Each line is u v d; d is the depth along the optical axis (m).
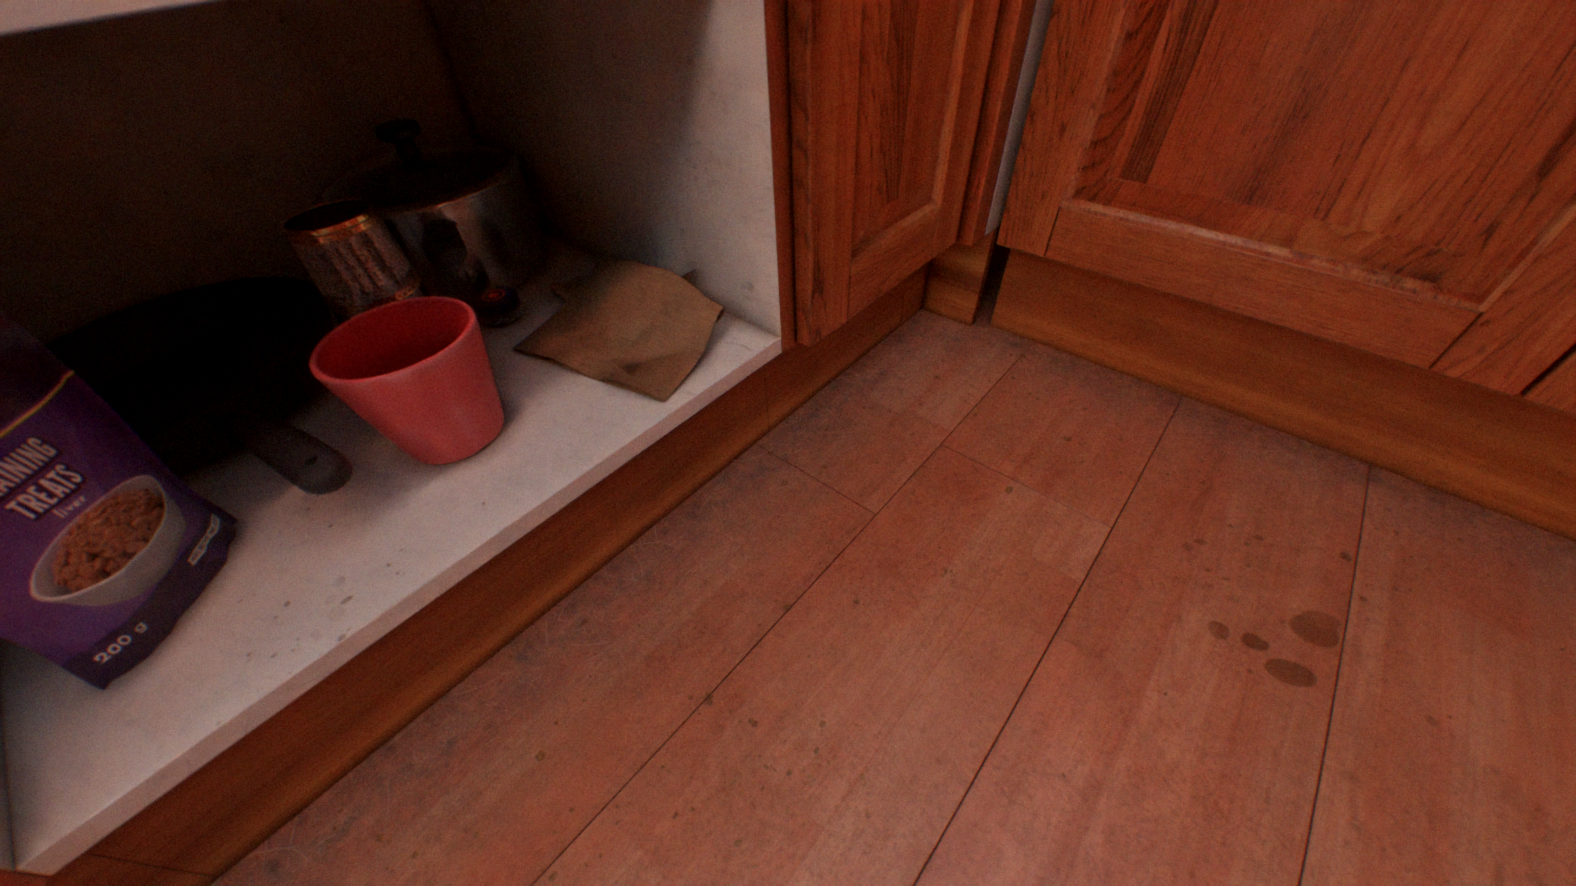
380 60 0.591
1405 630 0.462
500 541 0.377
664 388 0.468
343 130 0.594
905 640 0.480
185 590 0.336
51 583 0.271
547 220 0.702
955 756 0.413
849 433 0.668
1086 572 0.519
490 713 0.450
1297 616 0.477
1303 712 0.420
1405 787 0.380
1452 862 0.348
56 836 0.250
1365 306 0.477
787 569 0.537
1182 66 0.470
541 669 0.475
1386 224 0.441
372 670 0.396
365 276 0.403
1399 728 0.408
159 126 0.491
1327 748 0.401
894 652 0.473
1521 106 0.361
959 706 0.439
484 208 0.550
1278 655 0.453
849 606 0.506
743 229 0.473
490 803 0.403
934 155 0.563
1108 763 0.404
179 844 0.340
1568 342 0.405
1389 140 0.413
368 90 0.595
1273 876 0.350
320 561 0.361
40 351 0.280
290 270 0.615
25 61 0.419
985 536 0.553
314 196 0.601
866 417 0.687
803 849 0.376
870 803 0.394
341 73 0.571
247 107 0.530
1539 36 0.340
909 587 0.517
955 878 0.360
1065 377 0.726
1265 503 0.566
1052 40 0.519
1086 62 0.511
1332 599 0.486
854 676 0.460
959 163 0.595
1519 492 0.521
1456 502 0.554
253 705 0.295
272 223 0.584
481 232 0.558
